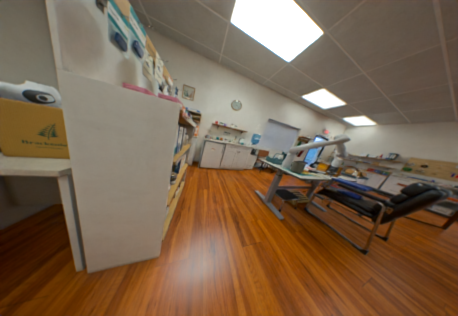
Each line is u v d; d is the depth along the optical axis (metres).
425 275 0.818
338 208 1.663
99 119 0.320
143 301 0.444
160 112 0.365
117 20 0.327
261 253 0.736
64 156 0.408
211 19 1.362
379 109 2.661
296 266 0.698
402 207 0.802
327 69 1.774
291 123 3.339
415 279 0.770
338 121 4.038
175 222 0.844
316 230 1.073
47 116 0.358
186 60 1.960
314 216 1.295
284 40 1.438
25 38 1.233
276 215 1.160
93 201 0.393
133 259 0.548
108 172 0.376
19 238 0.563
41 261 0.498
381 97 2.197
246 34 1.461
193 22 1.444
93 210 0.404
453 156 2.460
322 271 0.699
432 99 1.975
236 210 1.134
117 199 0.418
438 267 0.917
